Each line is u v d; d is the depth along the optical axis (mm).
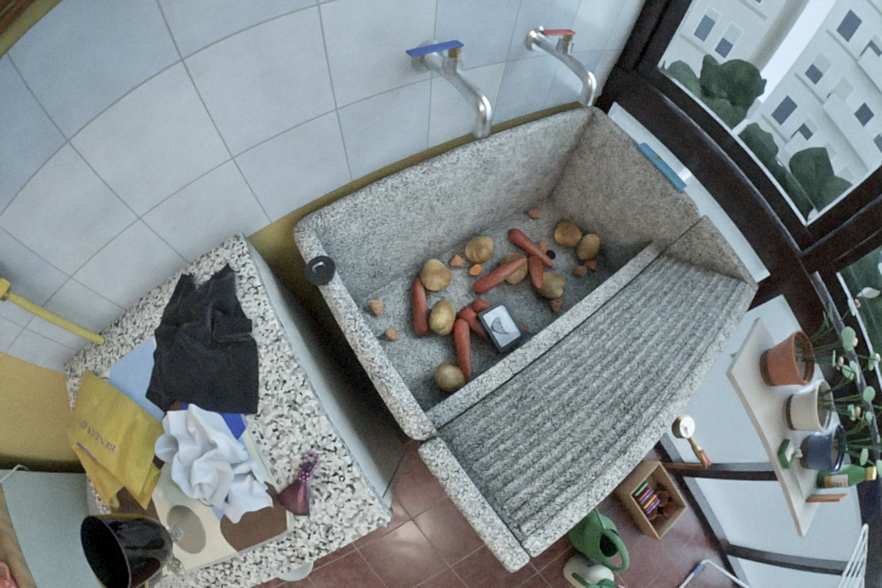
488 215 858
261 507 295
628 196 743
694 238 625
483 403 558
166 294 389
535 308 856
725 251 562
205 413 309
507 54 443
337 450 341
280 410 351
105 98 160
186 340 337
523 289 875
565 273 906
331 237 541
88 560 116
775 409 483
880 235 245
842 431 357
